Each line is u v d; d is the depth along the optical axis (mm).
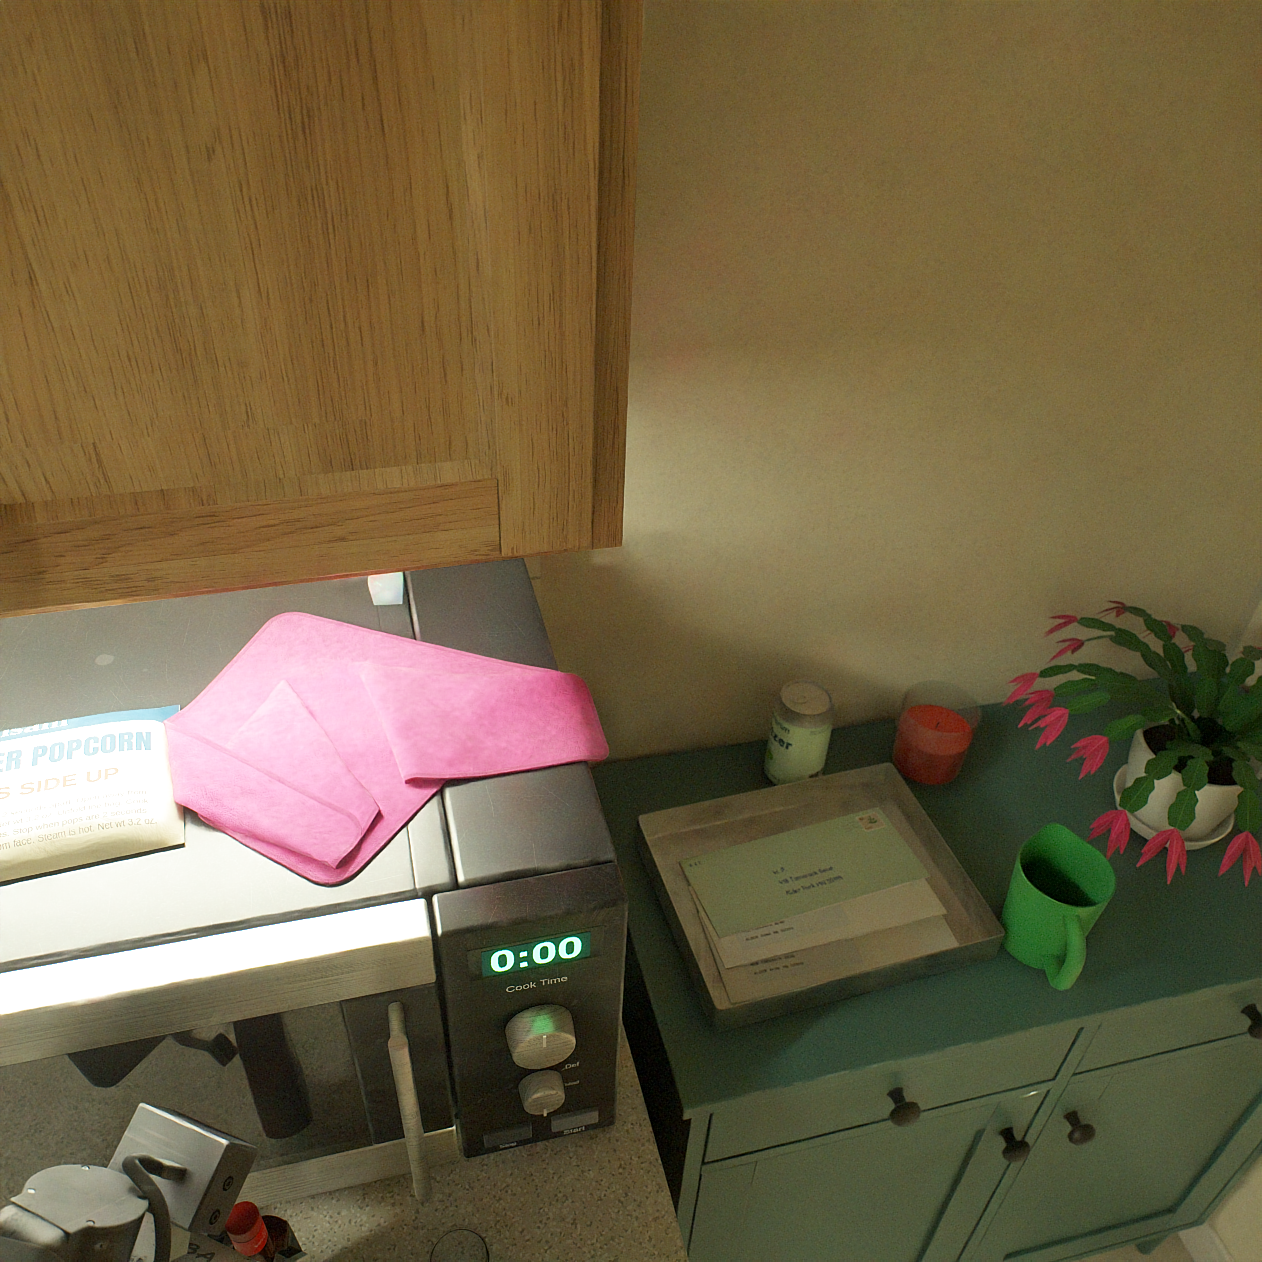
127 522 612
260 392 586
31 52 469
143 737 771
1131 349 1125
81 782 732
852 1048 1025
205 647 873
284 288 556
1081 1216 1496
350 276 560
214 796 736
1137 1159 1411
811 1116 1083
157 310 547
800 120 897
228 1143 605
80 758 748
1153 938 1132
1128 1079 1223
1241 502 1306
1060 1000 1072
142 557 628
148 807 725
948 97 916
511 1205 854
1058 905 1025
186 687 837
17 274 521
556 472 661
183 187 516
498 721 815
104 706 819
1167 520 1294
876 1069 1018
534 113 532
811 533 1172
